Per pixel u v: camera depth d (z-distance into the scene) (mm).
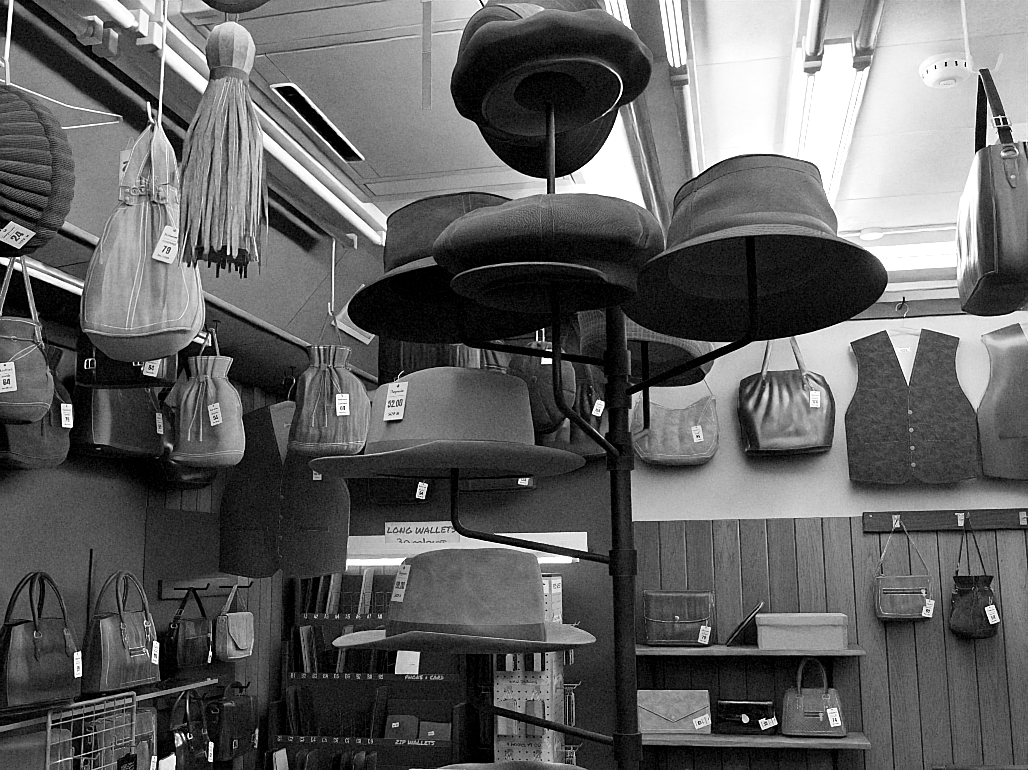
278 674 3967
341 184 2666
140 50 1934
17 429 2396
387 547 3846
